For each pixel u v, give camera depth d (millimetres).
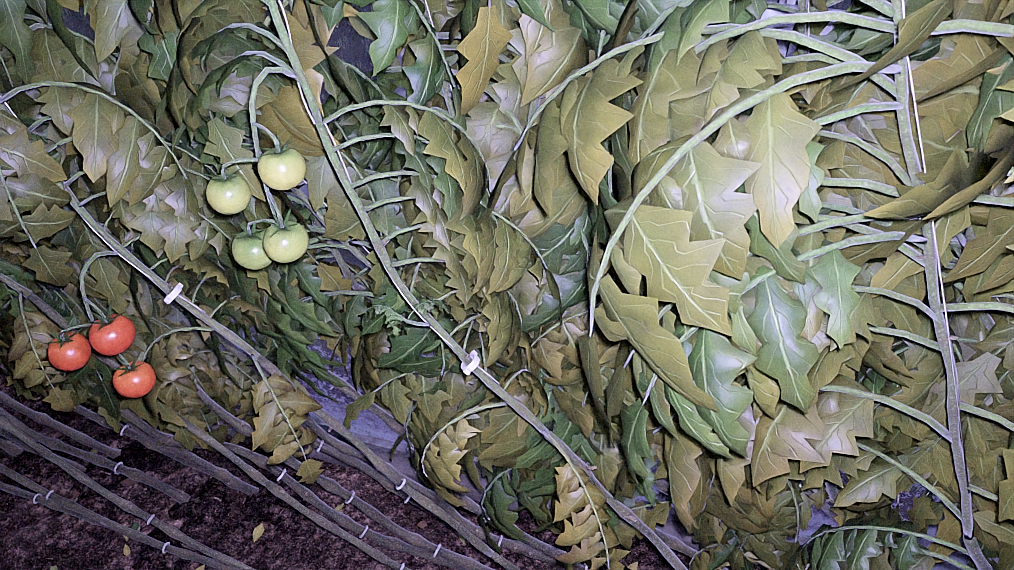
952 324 1015
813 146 633
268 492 1958
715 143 621
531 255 1029
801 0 854
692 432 734
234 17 874
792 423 866
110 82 1065
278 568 1830
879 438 1337
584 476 1028
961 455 870
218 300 1260
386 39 889
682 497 930
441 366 1230
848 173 814
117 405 1597
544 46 846
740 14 765
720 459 912
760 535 1255
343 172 876
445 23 990
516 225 1007
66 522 1899
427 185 866
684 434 946
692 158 618
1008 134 606
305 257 1245
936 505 1145
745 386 909
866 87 762
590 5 784
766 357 686
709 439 725
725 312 618
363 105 836
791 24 1040
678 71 672
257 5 845
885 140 760
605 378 1139
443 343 1187
